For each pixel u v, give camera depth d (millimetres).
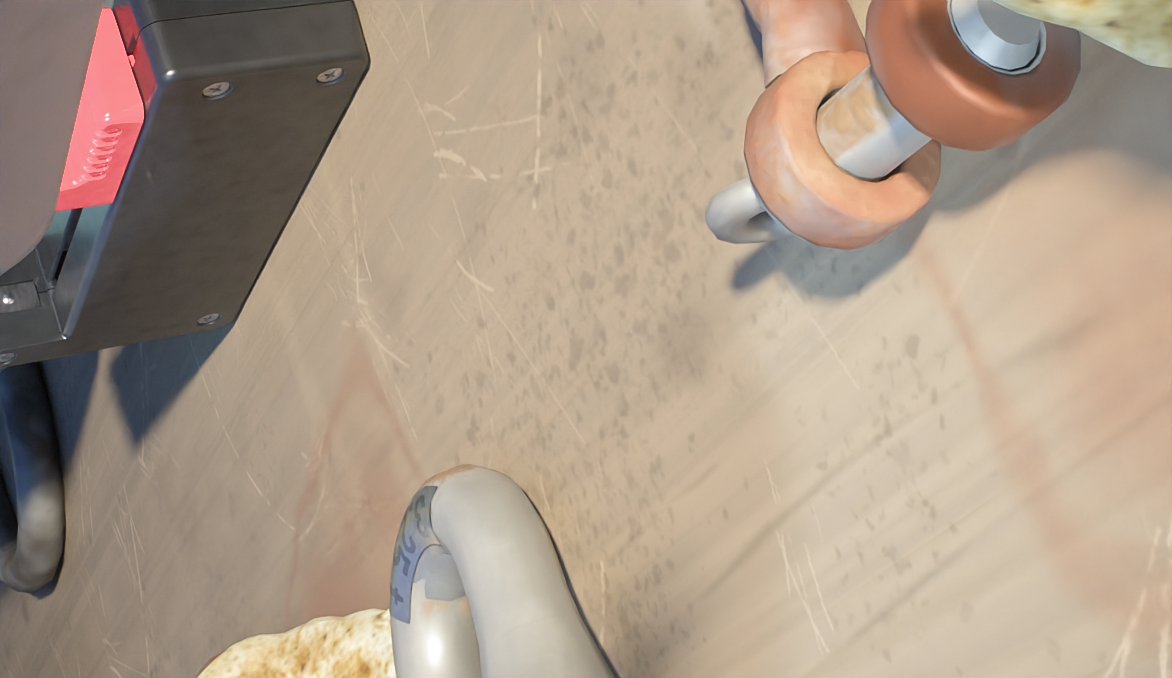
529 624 318
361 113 380
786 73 234
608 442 321
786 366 276
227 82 358
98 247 399
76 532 609
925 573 257
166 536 531
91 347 440
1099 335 223
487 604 323
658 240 298
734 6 271
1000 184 233
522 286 337
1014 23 210
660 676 320
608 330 315
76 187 372
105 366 552
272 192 404
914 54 208
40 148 86
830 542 274
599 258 314
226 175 390
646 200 299
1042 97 211
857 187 231
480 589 325
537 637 317
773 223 256
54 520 610
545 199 325
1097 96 217
